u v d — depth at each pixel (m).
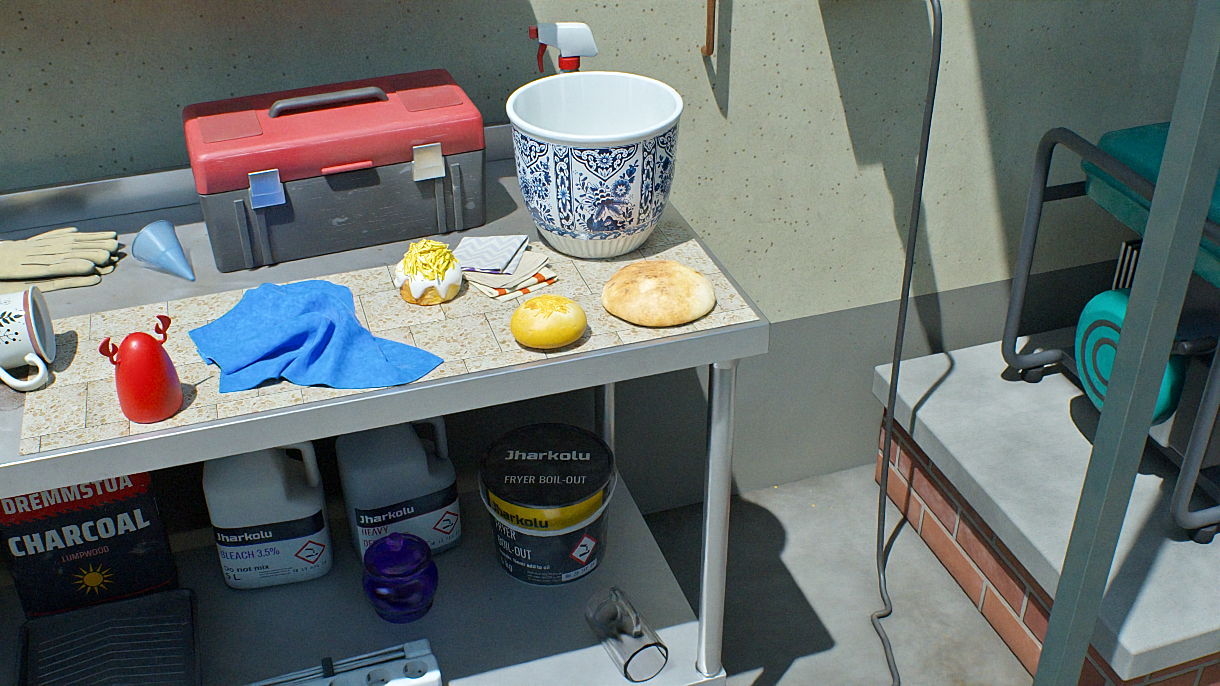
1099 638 1.975
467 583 2.154
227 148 1.651
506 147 2.033
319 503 2.096
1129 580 2.031
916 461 2.530
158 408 1.425
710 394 1.695
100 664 1.944
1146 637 1.924
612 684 1.961
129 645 1.974
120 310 1.647
